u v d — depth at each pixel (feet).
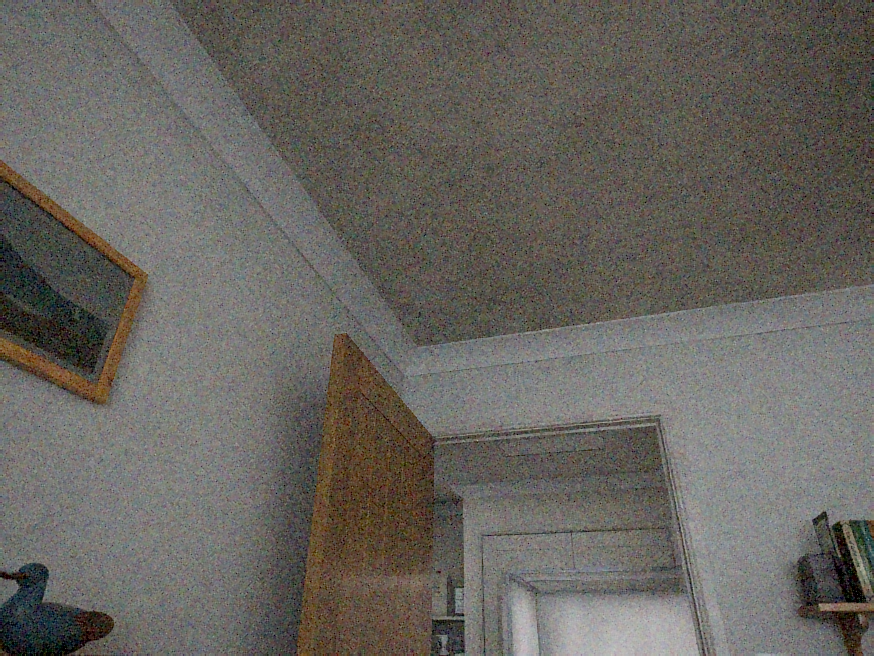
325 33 3.662
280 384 4.625
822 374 6.005
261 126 4.320
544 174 4.711
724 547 5.510
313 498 4.878
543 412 6.682
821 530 5.010
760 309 6.362
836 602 4.633
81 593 2.689
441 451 11.237
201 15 3.570
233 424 3.967
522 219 5.203
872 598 4.502
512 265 5.822
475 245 5.545
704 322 6.544
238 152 4.345
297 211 5.011
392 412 5.571
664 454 6.218
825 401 5.869
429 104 4.125
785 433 5.837
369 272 5.965
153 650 3.043
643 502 12.209
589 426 6.564
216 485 3.709
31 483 2.531
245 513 3.958
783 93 4.003
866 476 5.439
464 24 3.597
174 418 3.430
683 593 10.795
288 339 4.846
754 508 5.593
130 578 2.966
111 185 3.211
